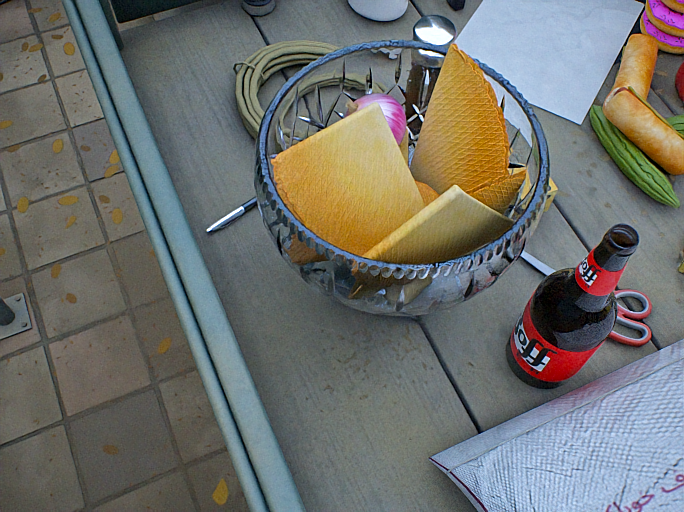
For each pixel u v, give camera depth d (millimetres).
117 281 1731
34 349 1637
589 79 1084
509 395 836
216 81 1069
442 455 745
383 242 636
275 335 868
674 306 899
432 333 873
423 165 819
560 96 1065
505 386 842
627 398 732
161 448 1531
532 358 783
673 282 916
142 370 1617
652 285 913
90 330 1664
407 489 781
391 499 775
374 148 700
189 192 969
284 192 681
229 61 1090
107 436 1543
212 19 1134
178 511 1468
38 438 1537
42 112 1984
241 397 509
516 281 912
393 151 708
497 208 716
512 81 1079
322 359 854
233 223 946
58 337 1658
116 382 1603
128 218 1817
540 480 678
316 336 868
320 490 779
